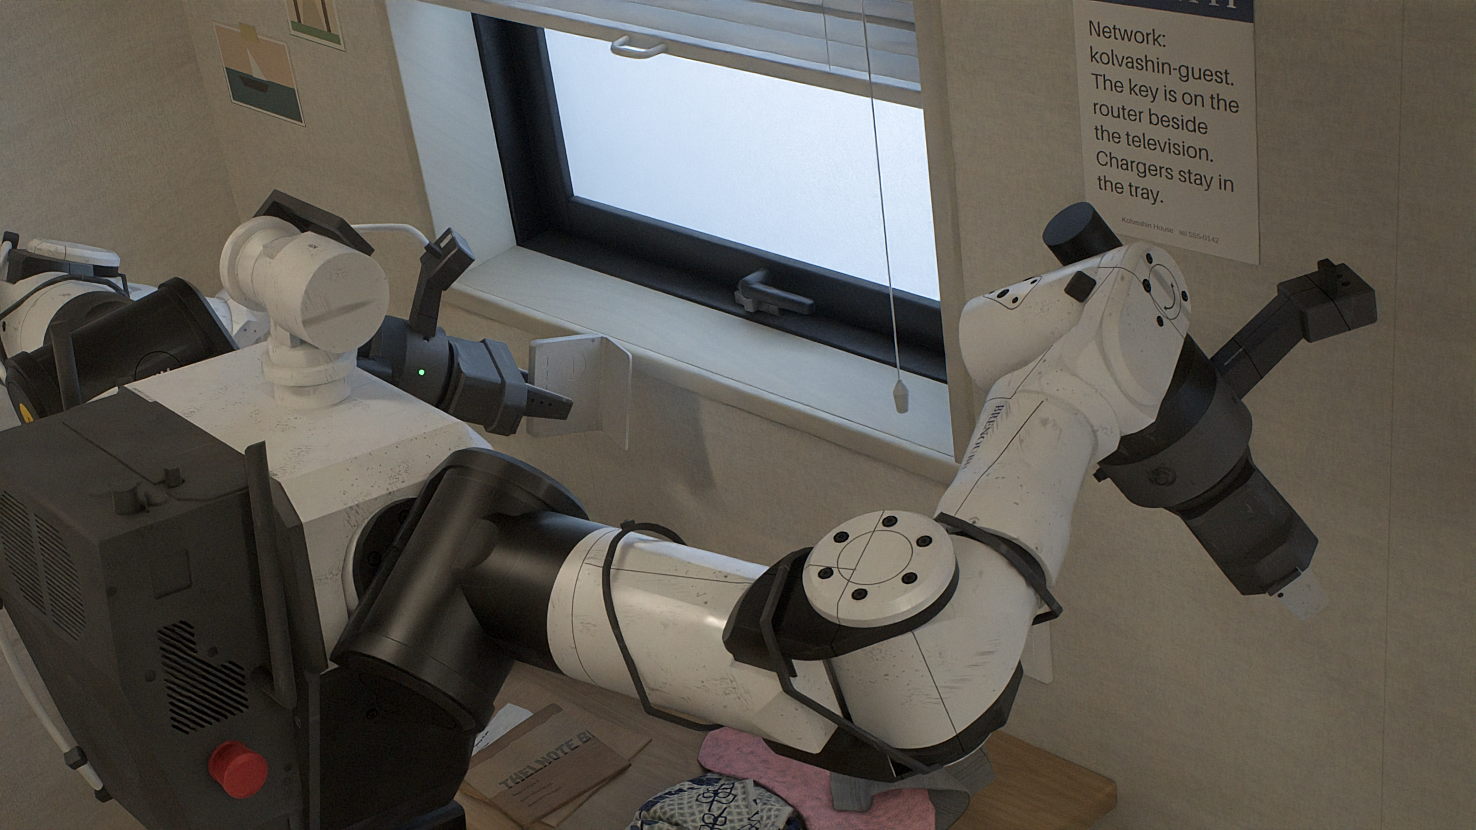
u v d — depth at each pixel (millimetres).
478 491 1350
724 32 1993
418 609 1329
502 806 2142
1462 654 1653
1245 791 1897
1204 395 1341
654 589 1249
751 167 2224
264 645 1464
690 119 2260
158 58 2644
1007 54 1713
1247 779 1889
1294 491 1701
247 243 1510
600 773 2155
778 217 2228
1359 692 1747
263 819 1515
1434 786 1734
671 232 2350
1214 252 1650
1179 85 1603
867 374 2126
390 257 2552
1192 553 1813
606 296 2367
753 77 2159
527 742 2208
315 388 1507
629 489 2402
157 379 1579
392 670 1323
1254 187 1595
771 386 2142
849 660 1188
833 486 2130
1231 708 1863
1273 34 1525
